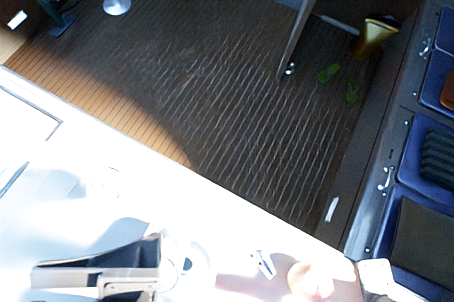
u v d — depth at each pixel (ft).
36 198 1.527
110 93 5.278
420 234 2.729
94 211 1.518
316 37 5.991
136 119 5.095
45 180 1.566
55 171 1.587
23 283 1.369
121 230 1.483
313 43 5.924
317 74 5.625
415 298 1.423
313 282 1.216
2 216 1.487
